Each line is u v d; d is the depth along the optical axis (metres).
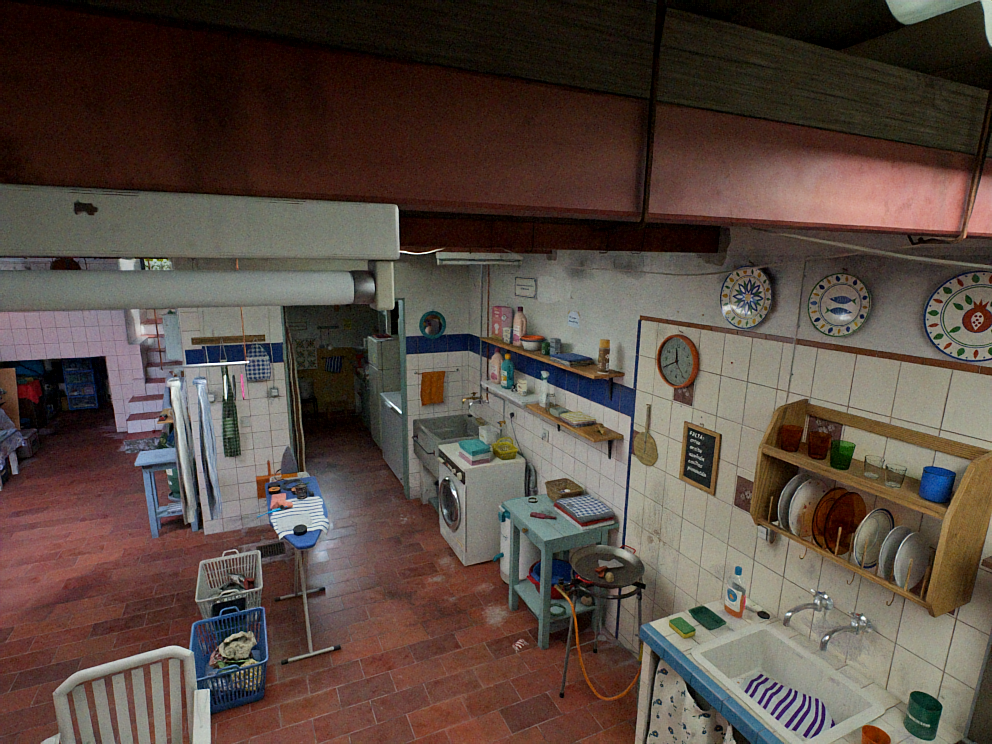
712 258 2.571
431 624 3.679
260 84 0.359
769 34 0.534
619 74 0.475
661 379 2.971
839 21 0.553
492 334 4.623
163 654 2.205
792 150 0.568
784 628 2.340
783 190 0.574
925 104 0.653
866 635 2.061
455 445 4.671
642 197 0.502
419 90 0.401
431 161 0.415
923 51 0.637
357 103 0.385
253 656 3.353
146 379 7.766
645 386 3.095
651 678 2.379
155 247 0.355
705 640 2.260
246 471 4.848
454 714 2.954
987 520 1.670
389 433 6.186
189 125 0.347
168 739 2.776
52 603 3.843
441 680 3.191
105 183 0.337
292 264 4.646
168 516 5.137
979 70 0.725
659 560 3.111
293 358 4.998
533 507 3.635
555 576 3.833
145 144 0.340
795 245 2.192
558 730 2.861
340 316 8.211
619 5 0.461
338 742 2.773
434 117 0.409
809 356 2.178
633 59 0.477
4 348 6.858
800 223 0.598
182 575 4.203
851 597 2.102
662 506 3.052
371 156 0.397
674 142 0.504
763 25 0.614
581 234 2.209
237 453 4.760
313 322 8.066
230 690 3.050
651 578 3.189
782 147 0.561
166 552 4.525
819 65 0.569
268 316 4.649
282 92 0.365
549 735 2.830
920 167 0.661
